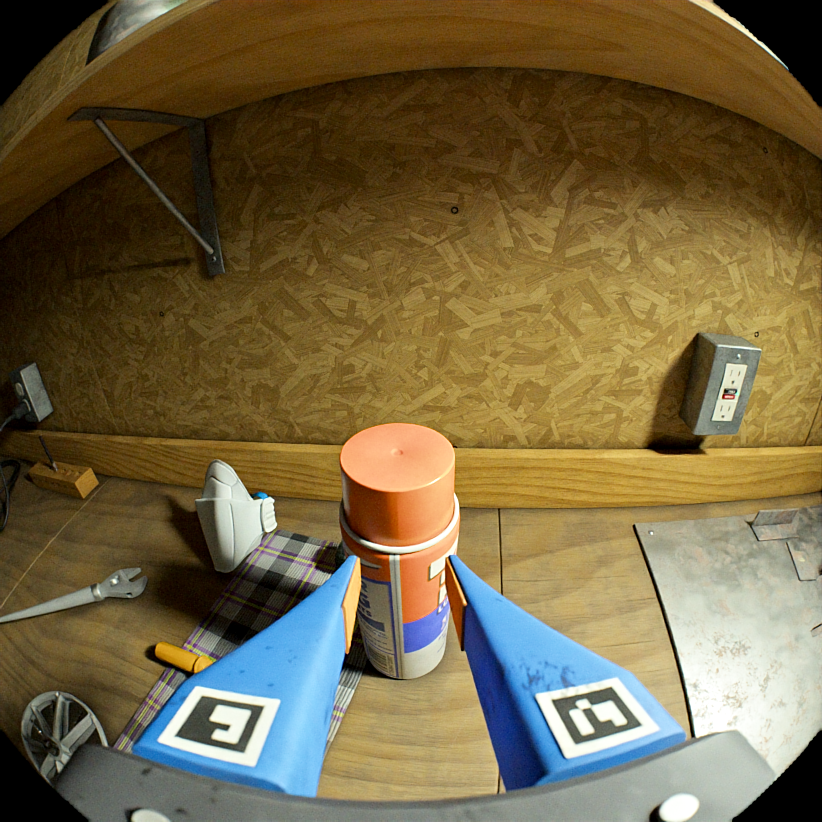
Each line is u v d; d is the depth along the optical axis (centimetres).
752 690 22.6
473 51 24.6
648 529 45.6
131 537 50.4
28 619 33.2
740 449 44.6
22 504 56.0
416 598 25.3
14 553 43.8
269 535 50.9
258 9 13.7
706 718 22.4
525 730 5.3
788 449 42.5
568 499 51.2
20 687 22.9
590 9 13.9
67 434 63.1
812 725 12.3
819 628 23.9
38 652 29.2
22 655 27.6
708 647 29.1
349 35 20.4
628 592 38.5
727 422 39.1
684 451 46.0
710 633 30.5
